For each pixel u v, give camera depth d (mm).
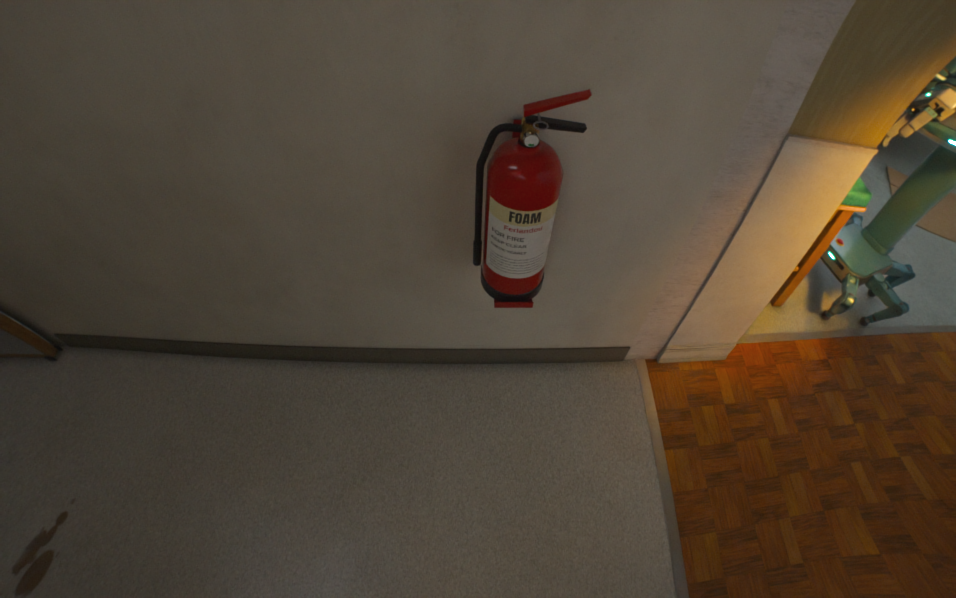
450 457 1461
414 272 1281
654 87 852
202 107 841
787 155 960
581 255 1242
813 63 779
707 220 1144
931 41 732
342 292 1344
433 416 1549
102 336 1540
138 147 897
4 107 791
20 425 1386
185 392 1533
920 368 1691
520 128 801
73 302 1362
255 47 755
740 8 707
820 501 1343
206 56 755
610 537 1304
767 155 973
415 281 1312
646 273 1310
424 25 753
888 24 706
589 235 1183
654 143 959
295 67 798
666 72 825
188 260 1211
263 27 727
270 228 1129
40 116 809
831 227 1493
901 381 1648
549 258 1249
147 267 1228
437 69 823
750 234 1174
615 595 1188
